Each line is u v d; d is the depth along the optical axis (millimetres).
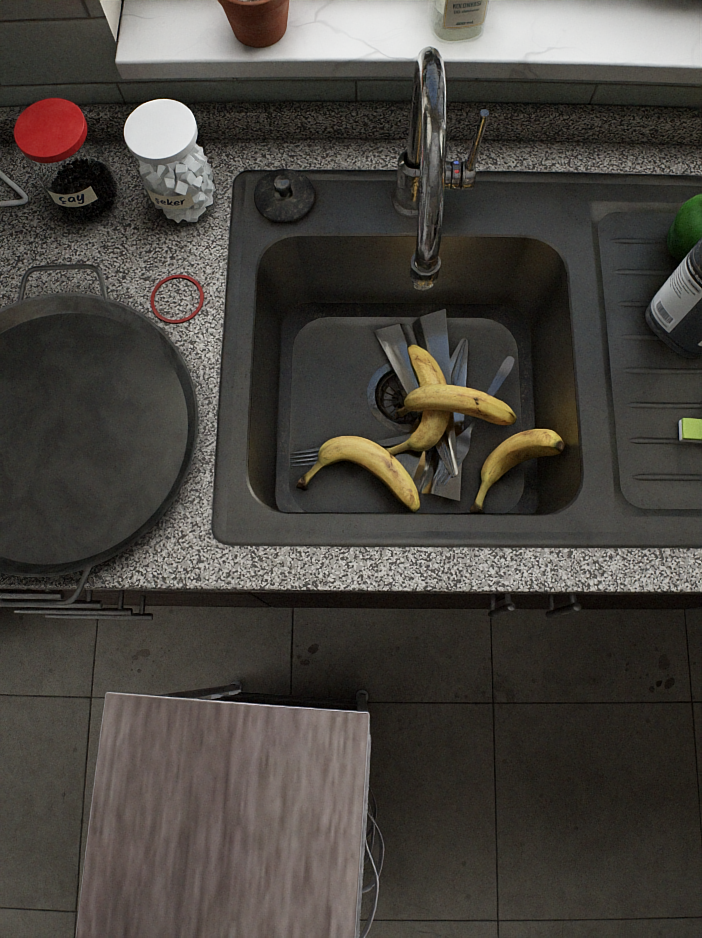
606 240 963
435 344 1094
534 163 988
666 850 1594
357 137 996
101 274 918
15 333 930
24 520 870
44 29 842
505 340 1116
